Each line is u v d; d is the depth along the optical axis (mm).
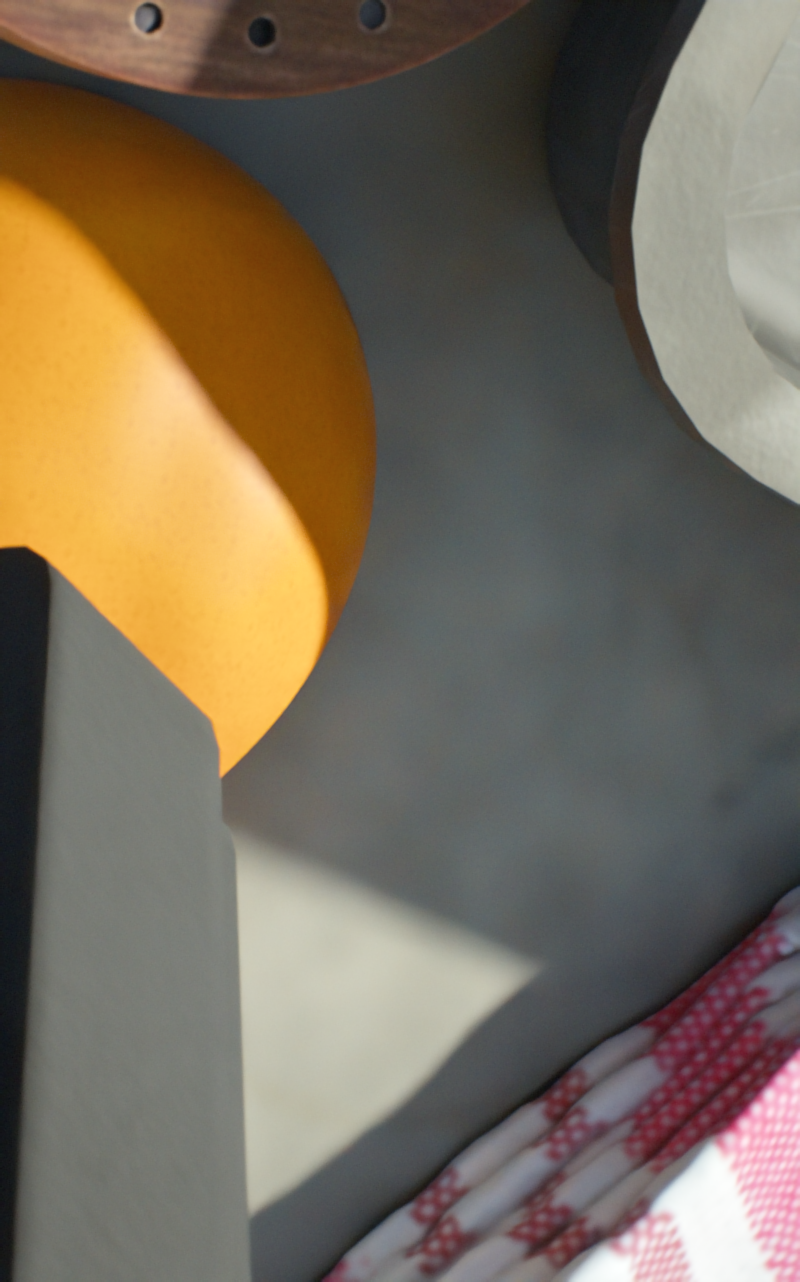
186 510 273
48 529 267
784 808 350
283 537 280
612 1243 321
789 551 341
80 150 273
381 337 313
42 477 266
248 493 276
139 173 275
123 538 271
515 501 324
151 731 61
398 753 326
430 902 332
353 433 288
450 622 325
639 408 328
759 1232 340
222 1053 56
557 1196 330
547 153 309
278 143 303
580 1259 320
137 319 270
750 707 344
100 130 277
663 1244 325
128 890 56
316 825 323
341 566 290
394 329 313
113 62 264
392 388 315
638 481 331
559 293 321
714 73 265
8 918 53
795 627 344
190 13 266
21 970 52
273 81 270
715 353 271
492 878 335
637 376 327
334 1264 338
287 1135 331
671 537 334
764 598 341
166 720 62
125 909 56
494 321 318
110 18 263
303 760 321
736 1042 338
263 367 277
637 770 340
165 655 275
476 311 317
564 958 341
